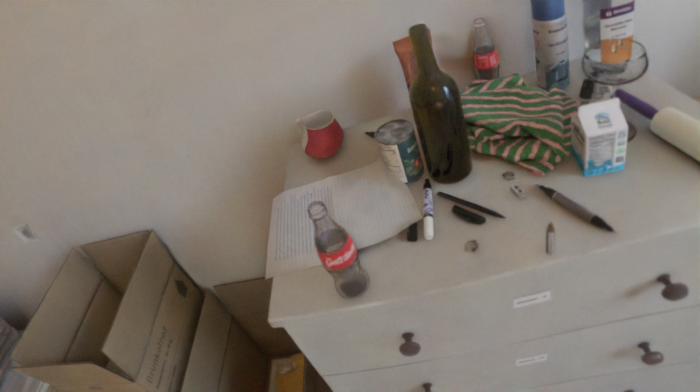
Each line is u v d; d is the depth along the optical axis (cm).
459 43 83.5
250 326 141.0
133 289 100.3
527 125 62.3
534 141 62.8
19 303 158.6
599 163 54.1
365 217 67.5
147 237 119.6
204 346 117.6
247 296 132.1
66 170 112.0
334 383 71.4
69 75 94.8
